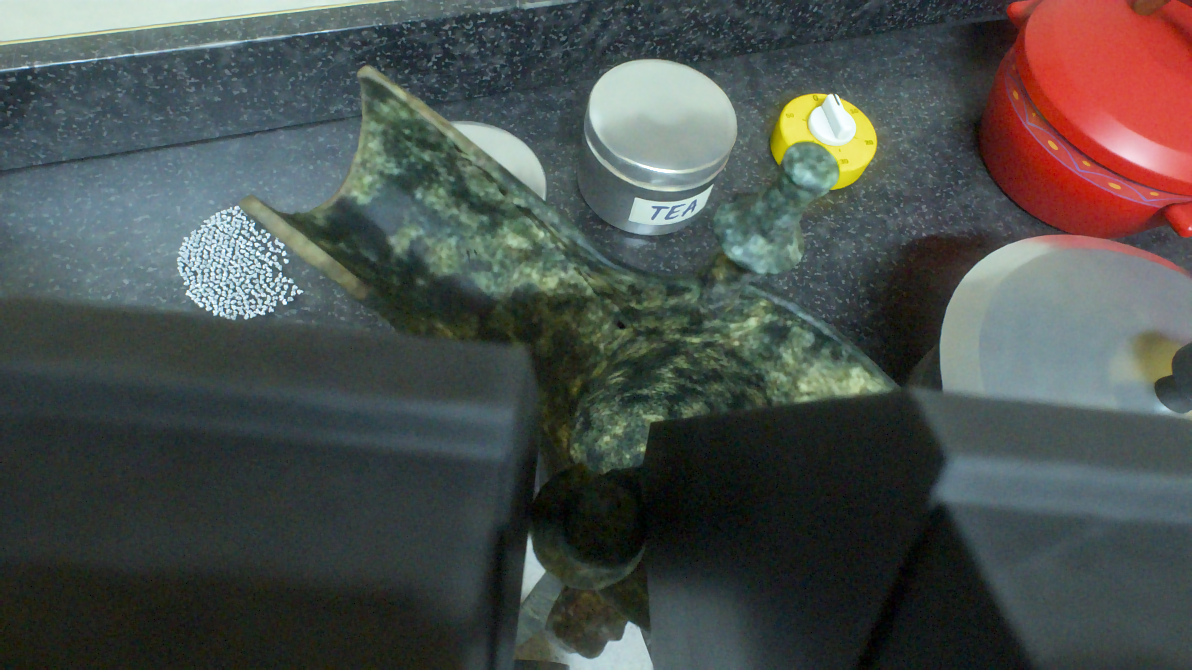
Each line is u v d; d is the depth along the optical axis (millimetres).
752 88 552
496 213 144
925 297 483
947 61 597
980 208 527
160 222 432
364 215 141
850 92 565
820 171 121
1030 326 357
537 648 351
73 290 405
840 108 494
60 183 435
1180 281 386
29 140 421
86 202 431
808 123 505
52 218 424
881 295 479
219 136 463
